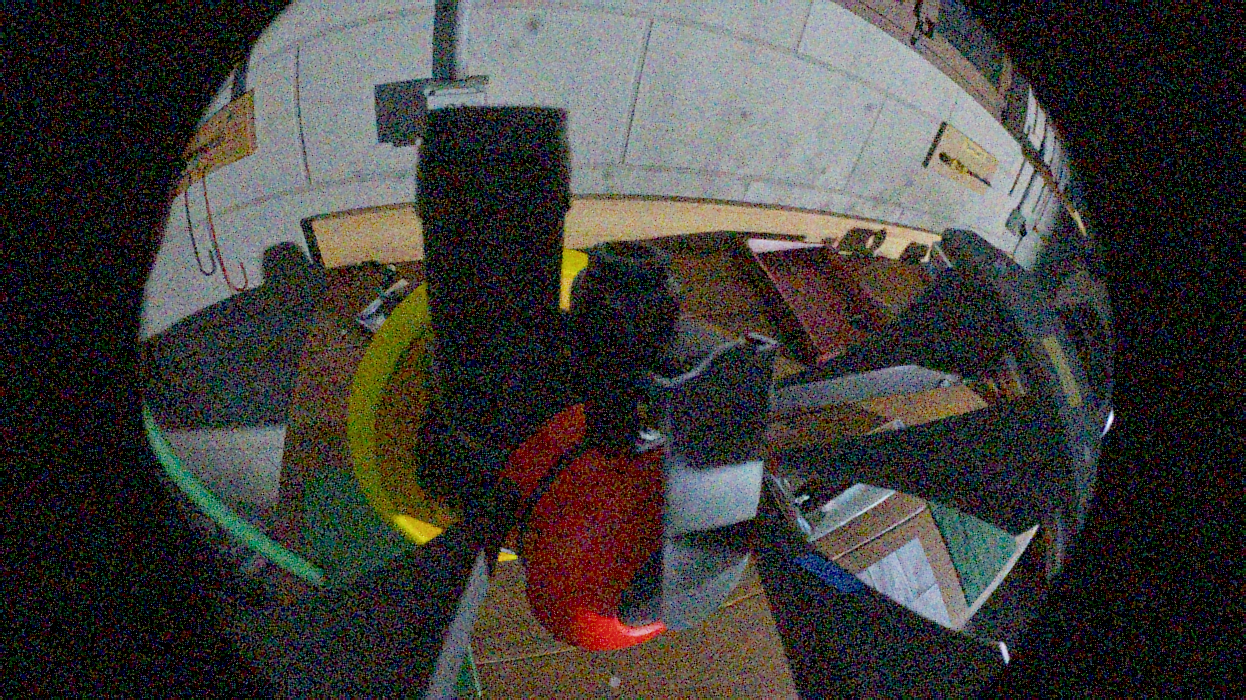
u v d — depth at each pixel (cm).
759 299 57.4
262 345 52.4
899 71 44.7
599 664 25.8
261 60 21.6
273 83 25.8
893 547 35.3
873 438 9.8
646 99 44.1
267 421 65.8
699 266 59.8
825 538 35.4
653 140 48.8
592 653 26.3
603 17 34.9
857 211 67.2
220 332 46.5
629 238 57.9
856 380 11.4
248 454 71.4
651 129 47.5
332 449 32.2
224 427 62.1
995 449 8.1
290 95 28.5
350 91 32.2
